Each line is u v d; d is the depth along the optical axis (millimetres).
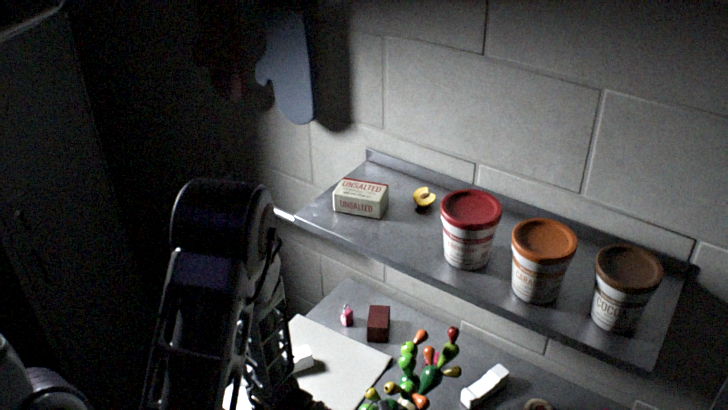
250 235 647
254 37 1396
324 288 1722
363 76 1253
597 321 912
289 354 963
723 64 811
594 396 1245
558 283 936
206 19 1370
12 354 730
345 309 1497
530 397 1254
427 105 1188
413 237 1119
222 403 601
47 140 1598
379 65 1213
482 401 1252
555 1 928
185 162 1862
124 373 2124
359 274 1588
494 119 1108
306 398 1004
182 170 1897
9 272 1685
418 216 1173
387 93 1235
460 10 1040
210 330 629
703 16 798
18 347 2196
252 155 1624
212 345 626
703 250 965
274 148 1551
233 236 641
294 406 992
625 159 982
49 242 1701
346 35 1227
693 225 956
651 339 886
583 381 1281
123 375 2121
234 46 1356
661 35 850
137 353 2153
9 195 1546
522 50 1007
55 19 1501
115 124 2042
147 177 2075
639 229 1026
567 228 949
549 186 1105
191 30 1529
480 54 1061
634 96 923
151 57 1703
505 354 1359
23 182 1572
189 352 615
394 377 1316
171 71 1674
